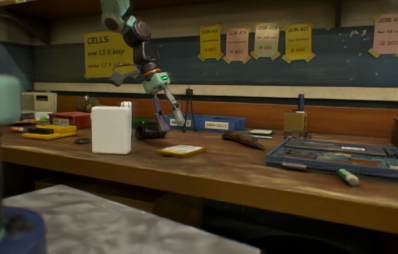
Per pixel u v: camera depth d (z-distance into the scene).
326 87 1.012
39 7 1.310
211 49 1.195
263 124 1.113
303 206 0.417
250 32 1.128
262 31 1.105
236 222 1.217
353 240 1.039
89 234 0.372
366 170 0.481
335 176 0.497
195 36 1.223
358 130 0.983
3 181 0.925
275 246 0.728
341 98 0.996
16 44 1.549
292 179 0.474
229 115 1.166
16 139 0.776
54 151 0.641
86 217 0.421
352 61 0.994
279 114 1.085
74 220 0.410
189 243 0.356
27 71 1.612
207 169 0.523
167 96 0.645
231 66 1.170
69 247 0.341
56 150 0.652
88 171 0.581
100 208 0.453
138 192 0.853
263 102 1.130
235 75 1.167
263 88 1.101
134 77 1.362
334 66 1.018
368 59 0.974
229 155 0.640
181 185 0.496
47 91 1.449
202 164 0.557
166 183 0.508
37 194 0.506
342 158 0.567
